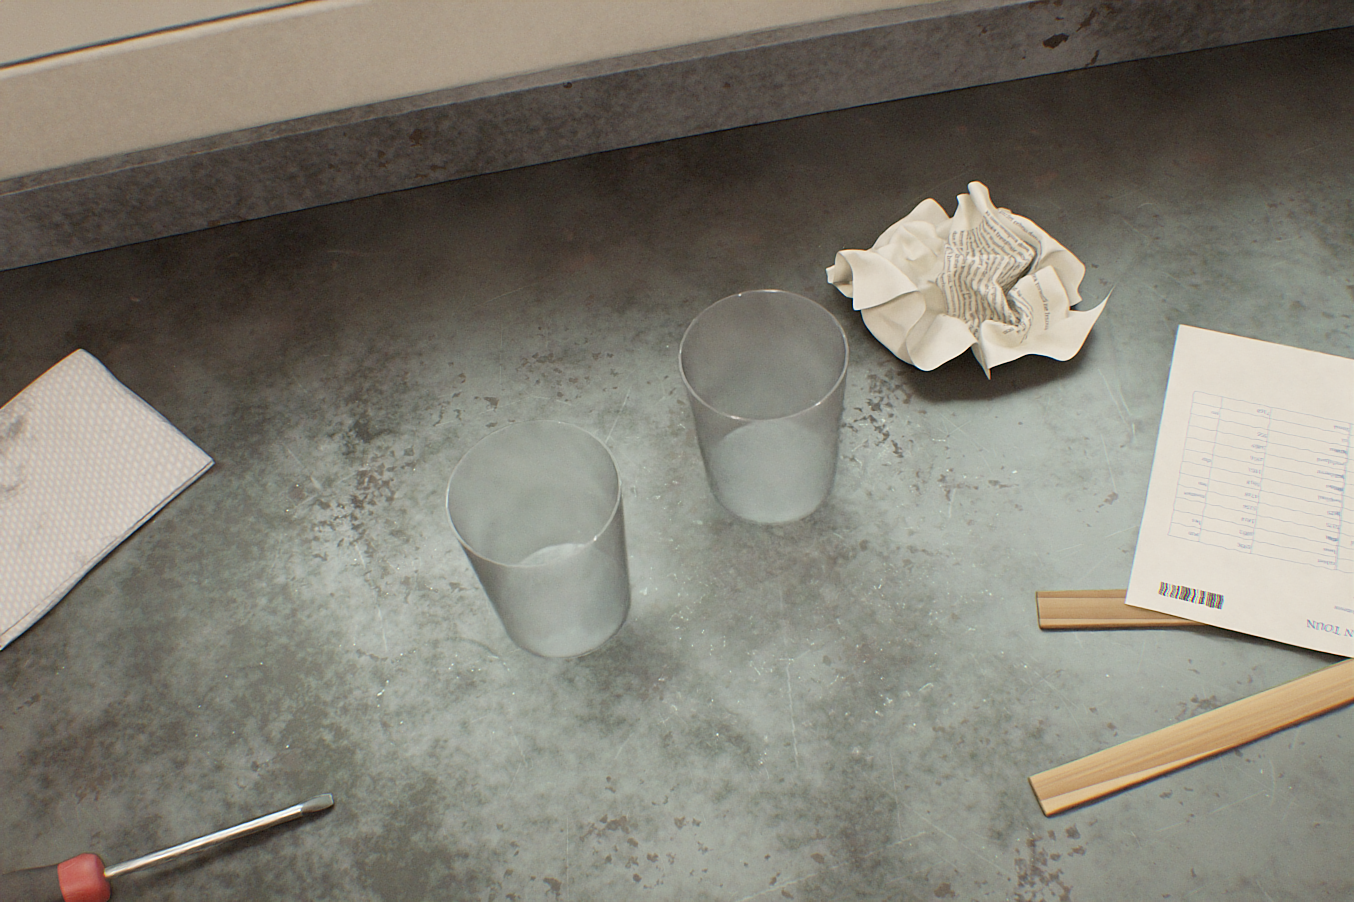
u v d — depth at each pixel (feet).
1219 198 3.269
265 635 2.832
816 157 3.448
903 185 3.372
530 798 2.593
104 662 2.826
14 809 2.656
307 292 3.345
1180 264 3.167
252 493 3.031
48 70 3.166
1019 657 2.666
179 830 2.609
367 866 2.543
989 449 2.934
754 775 2.582
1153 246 3.203
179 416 3.168
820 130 3.500
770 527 2.875
